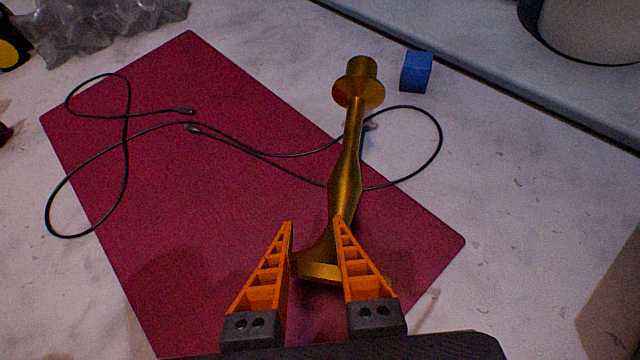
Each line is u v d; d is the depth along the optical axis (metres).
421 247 0.271
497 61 0.381
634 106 0.321
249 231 0.300
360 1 0.490
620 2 0.290
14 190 0.370
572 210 0.273
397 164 0.321
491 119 0.336
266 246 0.290
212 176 0.341
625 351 0.216
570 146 0.306
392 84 0.383
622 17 0.299
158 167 0.358
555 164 0.298
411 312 0.246
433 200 0.294
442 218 0.284
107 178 0.359
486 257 0.261
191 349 0.251
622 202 0.271
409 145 0.331
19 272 0.310
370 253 0.274
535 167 0.299
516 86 0.366
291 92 0.399
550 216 0.272
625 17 0.298
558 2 0.341
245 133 0.369
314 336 0.244
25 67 0.513
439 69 0.387
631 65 0.351
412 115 0.353
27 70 0.507
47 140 0.410
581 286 0.241
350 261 0.140
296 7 0.504
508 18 0.422
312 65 0.422
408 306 0.247
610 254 0.250
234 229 0.303
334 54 0.428
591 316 0.229
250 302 0.132
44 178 0.374
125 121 0.402
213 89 0.419
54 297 0.291
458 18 0.435
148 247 0.305
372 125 0.353
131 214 0.328
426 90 0.371
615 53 0.333
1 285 0.305
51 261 0.312
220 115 0.391
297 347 0.099
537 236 0.265
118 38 0.524
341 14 0.521
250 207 0.314
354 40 0.439
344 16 0.518
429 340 0.096
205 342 0.252
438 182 0.304
